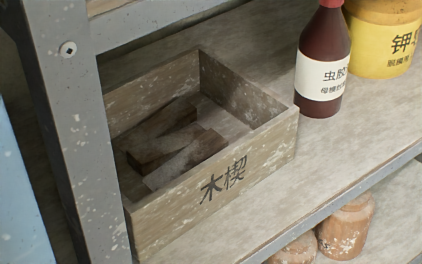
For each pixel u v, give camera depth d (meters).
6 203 0.213
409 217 1.190
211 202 0.700
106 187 0.454
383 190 1.247
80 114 0.398
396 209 1.207
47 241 0.237
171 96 0.848
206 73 0.848
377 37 0.866
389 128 0.830
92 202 0.454
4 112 0.191
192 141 0.792
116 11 0.376
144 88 0.802
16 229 0.223
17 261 0.232
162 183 0.739
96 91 0.396
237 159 0.690
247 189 0.743
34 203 0.221
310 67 0.791
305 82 0.812
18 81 0.907
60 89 0.376
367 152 0.795
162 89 0.827
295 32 1.025
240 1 1.123
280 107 0.745
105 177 0.448
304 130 0.831
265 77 0.928
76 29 0.360
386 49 0.877
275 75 0.931
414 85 0.904
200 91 0.885
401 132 0.824
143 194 0.732
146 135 0.802
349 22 0.884
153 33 1.027
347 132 0.826
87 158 0.425
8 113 0.874
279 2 1.105
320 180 0.757
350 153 0.794
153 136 0.798
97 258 0.495
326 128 0.833
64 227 0.708
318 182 0.755
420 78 0.917
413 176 1.276
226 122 0.833
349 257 1.095
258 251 0.690
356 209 1.020
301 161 0.784
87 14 0.359
